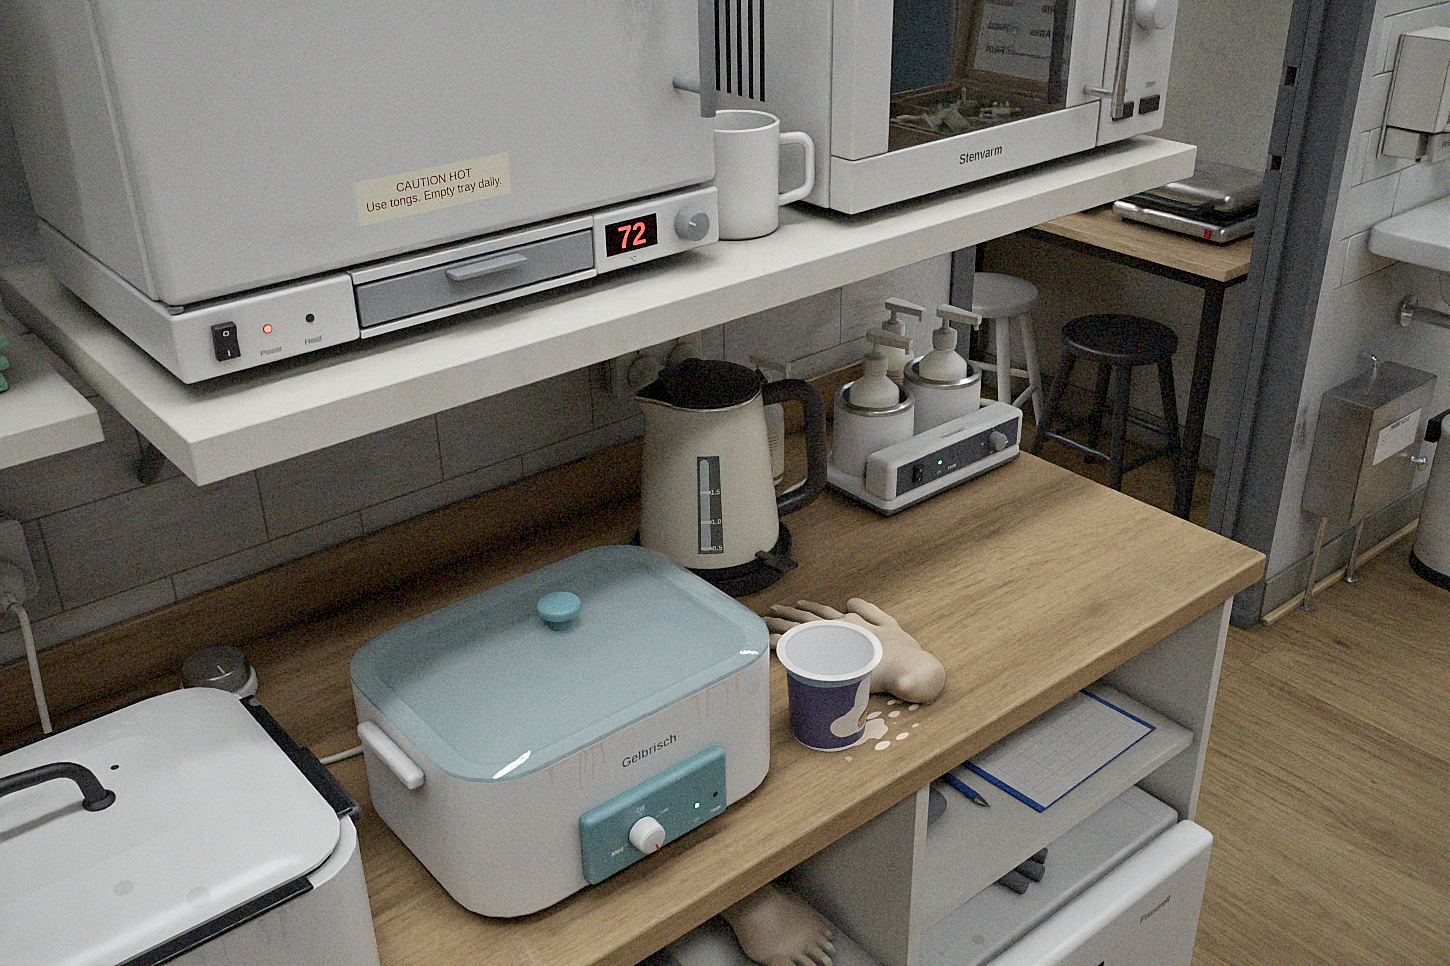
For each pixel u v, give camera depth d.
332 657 1.417
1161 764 1.681
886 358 1.656
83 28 0.845
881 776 1.242
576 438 1.640
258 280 0.921
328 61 0.900
